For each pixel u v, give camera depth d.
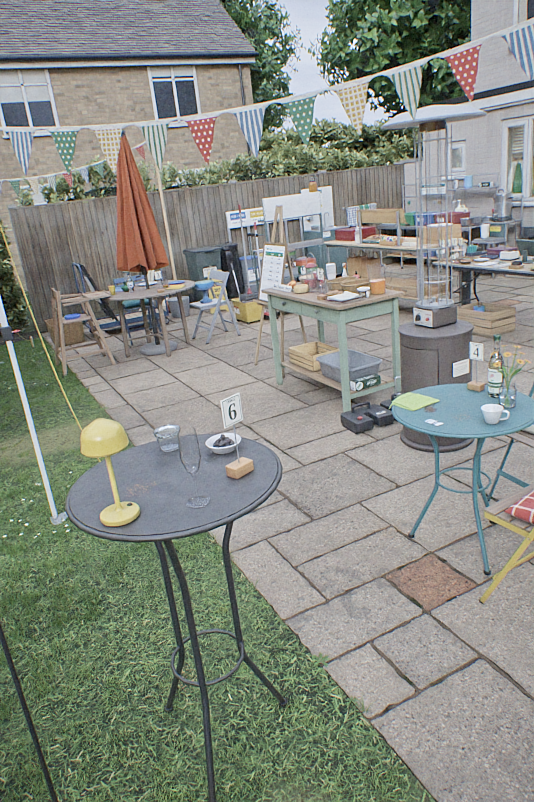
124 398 5.615
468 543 2.925
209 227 9.727
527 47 2.305
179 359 6.700
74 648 2.529
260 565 2.940
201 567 2.972
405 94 2.443
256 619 2.576
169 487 1.649
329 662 2.313
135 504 1.544
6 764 2.035
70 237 8.785
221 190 9.661
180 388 5.712
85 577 2.999
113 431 1.417
